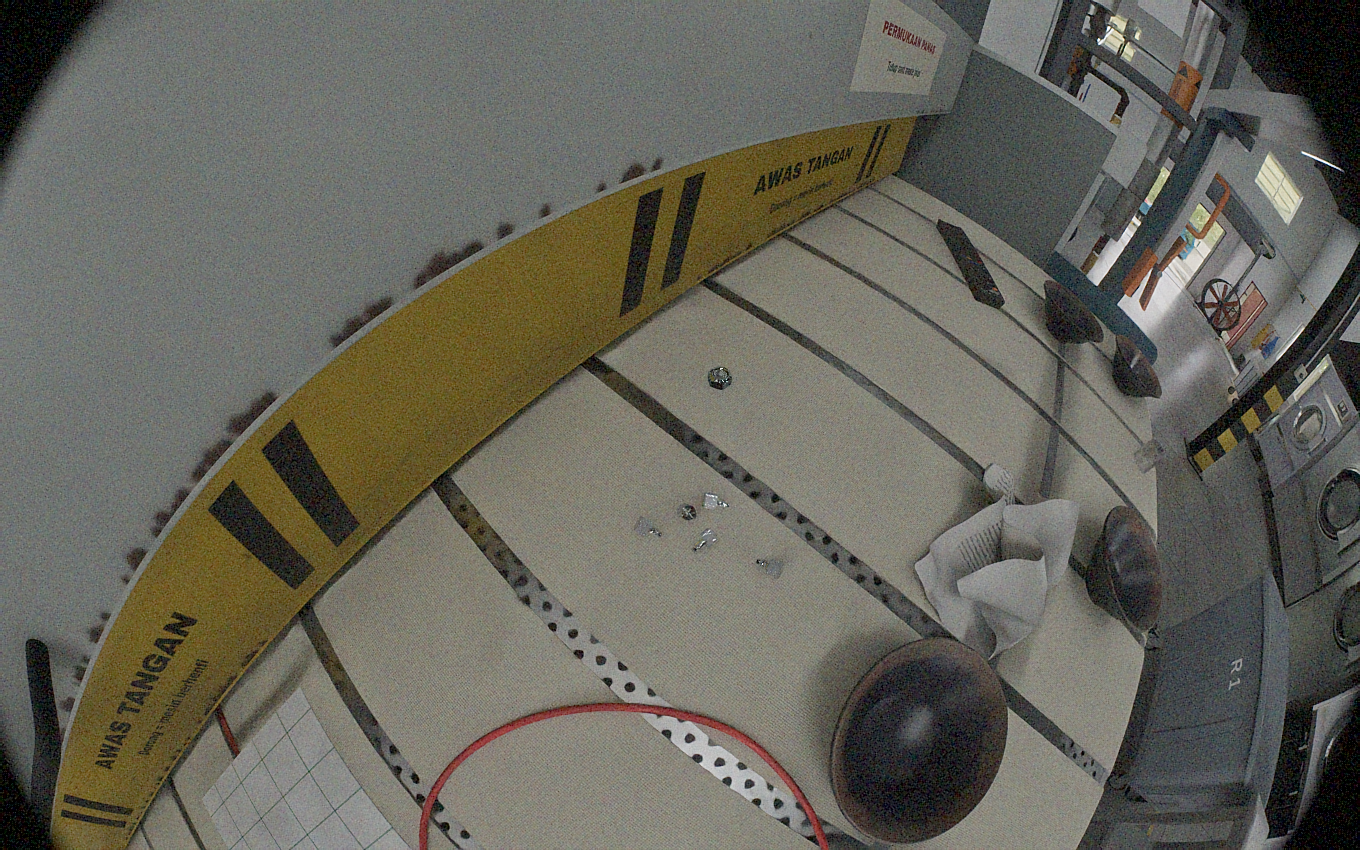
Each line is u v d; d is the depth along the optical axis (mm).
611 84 120
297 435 160
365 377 180
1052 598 252
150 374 53
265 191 60
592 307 294
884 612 253
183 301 55
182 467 74
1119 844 402
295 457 164
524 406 324
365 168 81
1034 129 407
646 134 151
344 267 96
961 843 160
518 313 242
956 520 288
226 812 117
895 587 262
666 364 350
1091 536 281
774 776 200
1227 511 1362
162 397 60
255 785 143
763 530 281
